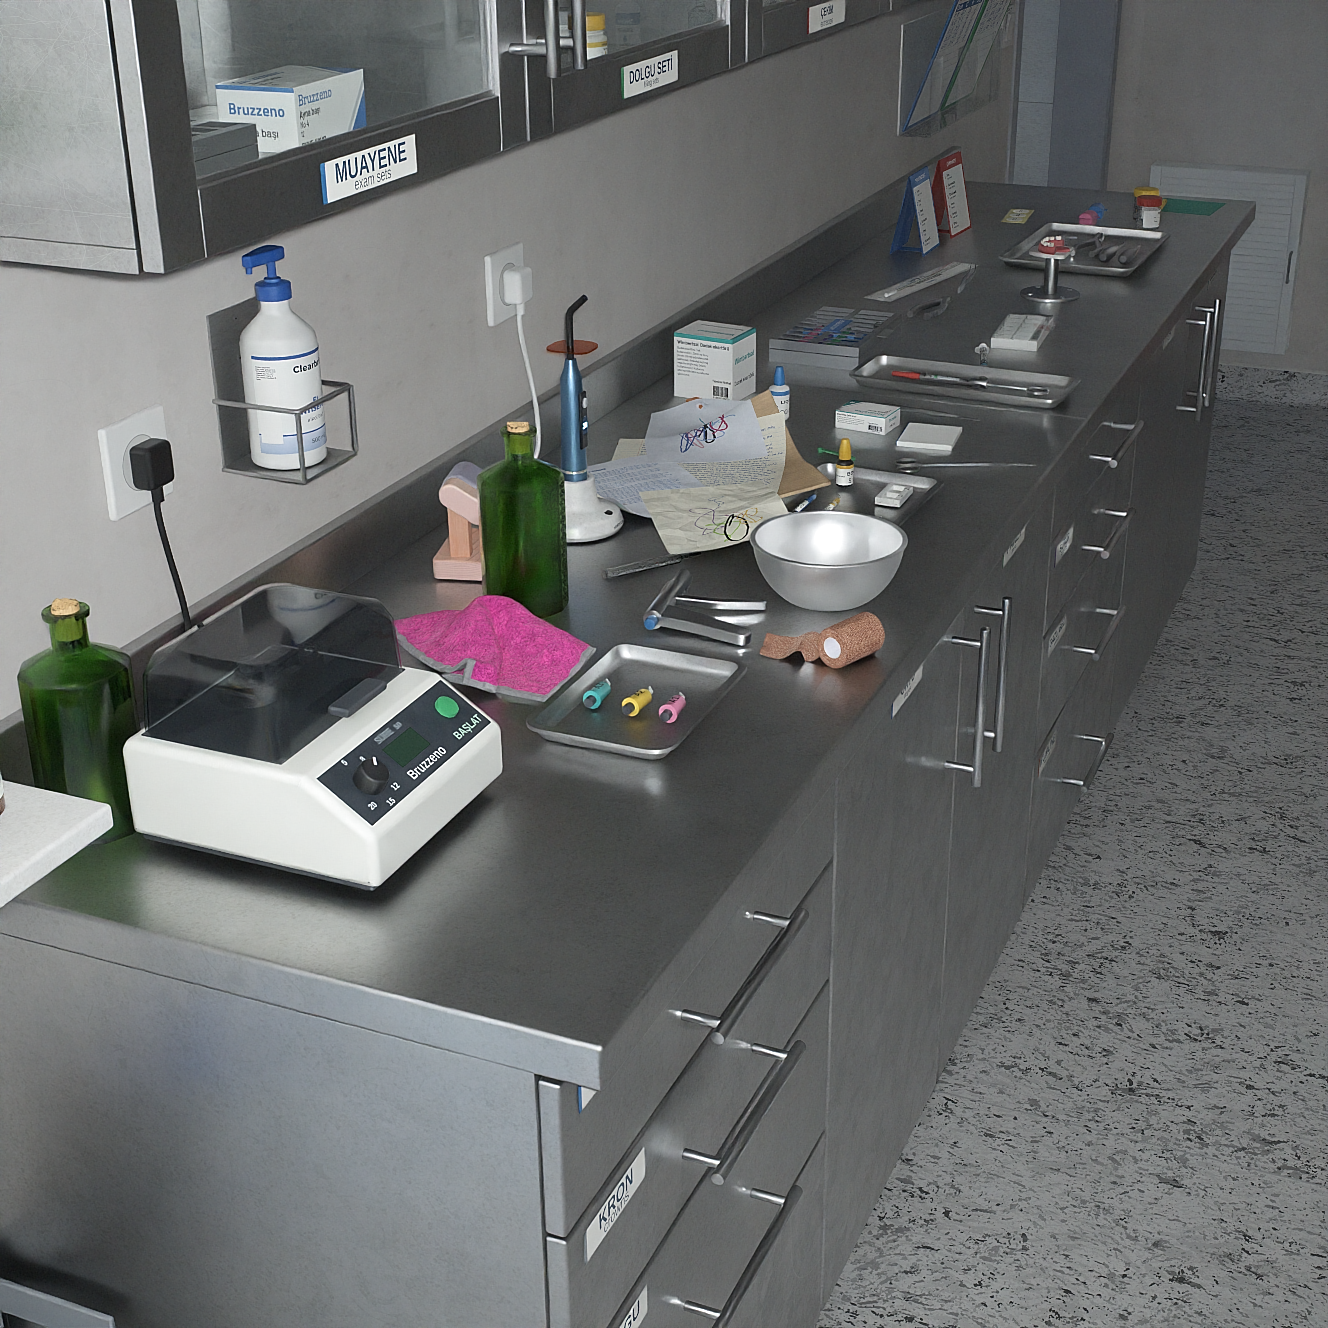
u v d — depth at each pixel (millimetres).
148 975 1477
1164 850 3315
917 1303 2347
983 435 2505
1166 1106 2685
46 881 1521
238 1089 1487
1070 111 5426
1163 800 3474
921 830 2226
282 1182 1509
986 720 2454
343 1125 1456
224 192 1261
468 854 1553
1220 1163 2575
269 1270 1558
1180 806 3454
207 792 1510
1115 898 3177
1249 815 3422
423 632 1935
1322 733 3707
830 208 3372
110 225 1216
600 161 2509
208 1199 1554
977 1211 2495
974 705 2377
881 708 1840
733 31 1999
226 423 1849
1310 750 3644
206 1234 1572
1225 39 5300
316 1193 1498
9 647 1625
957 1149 2606
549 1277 1435
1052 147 5484
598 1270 1484
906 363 2772
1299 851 3308
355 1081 1432
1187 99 5400
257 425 1829
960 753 2348
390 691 1601
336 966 1409
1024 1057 2790
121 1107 1552
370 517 2082
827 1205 2103
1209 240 3505
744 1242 1834
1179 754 3634
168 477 1728
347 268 2004
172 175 1209
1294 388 5588
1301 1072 2752
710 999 1627
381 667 1601
